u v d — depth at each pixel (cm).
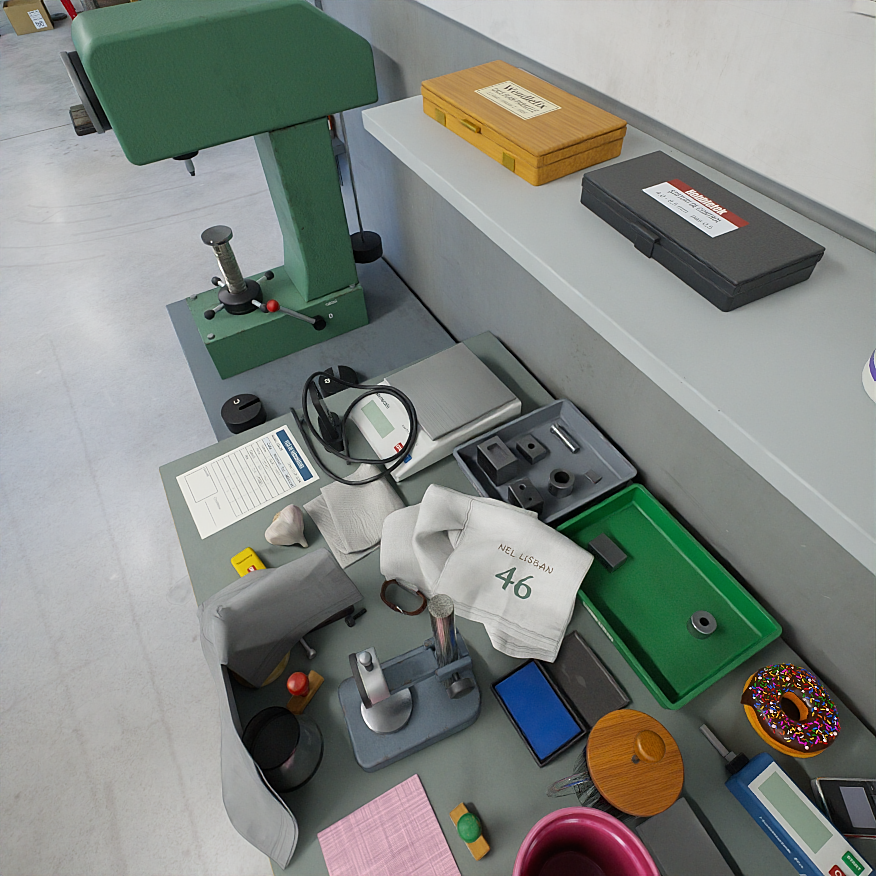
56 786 146.1
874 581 63.3
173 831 138.7
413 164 66.3
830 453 36.2
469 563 82.9
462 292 130.4
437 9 93.3
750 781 63.5
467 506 88.3
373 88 109.5
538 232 53.8
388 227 156.7
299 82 102.6
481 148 64.4
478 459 97.0
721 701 73.1
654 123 64.5
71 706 158.3
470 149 65.3
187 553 90.6
